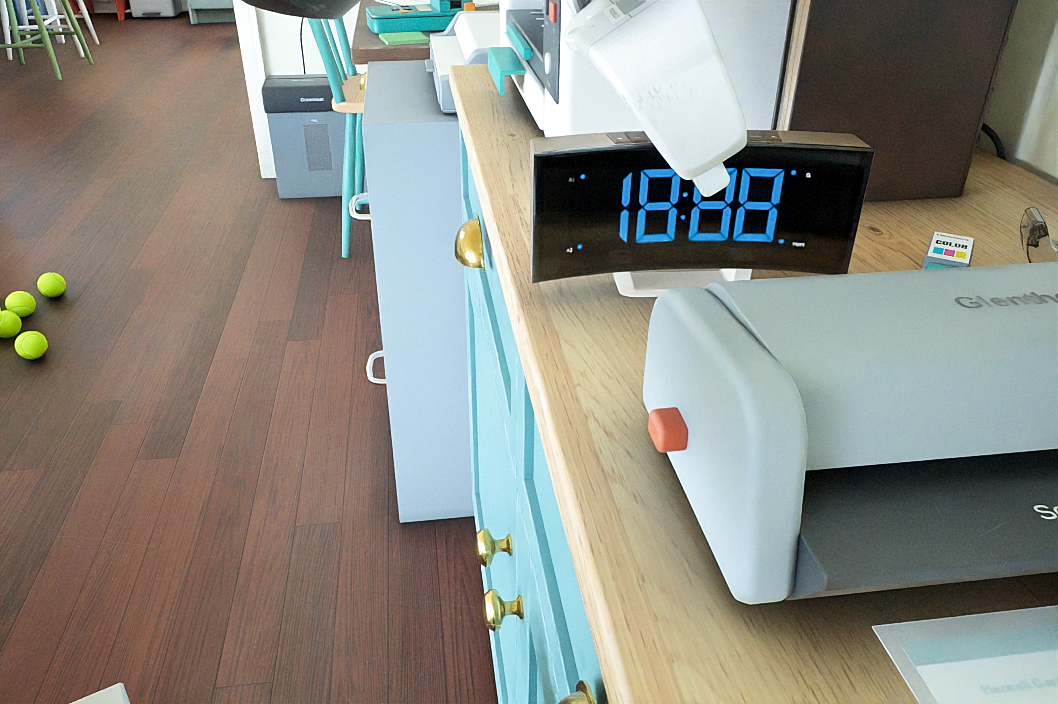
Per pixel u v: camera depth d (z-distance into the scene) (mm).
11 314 2043
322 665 1236
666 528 341
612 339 473
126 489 1575
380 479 1603
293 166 2845
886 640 292
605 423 404
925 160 649
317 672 1226
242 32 2813
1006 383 295
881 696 273
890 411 292
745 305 325
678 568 322
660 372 364
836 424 291
